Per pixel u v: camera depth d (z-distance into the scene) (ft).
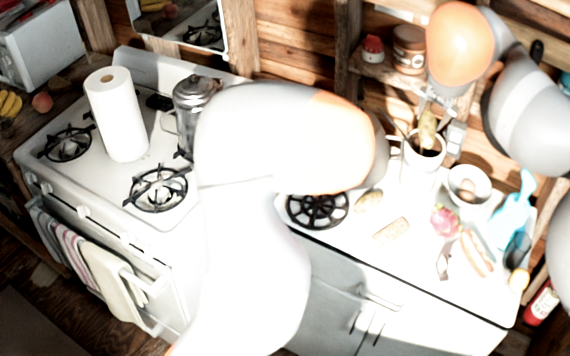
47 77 6.623
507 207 2.878
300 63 5.104
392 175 3.960
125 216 4.352
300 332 5.026
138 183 4.642
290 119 1.599
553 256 1.129
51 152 5.449
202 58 6.245
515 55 1.602
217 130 1.767
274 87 1.700
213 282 1.761
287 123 1.601
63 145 5.249
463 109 3.336
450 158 3.740
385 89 4.433
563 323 3.171
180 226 4.117
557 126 1.244
